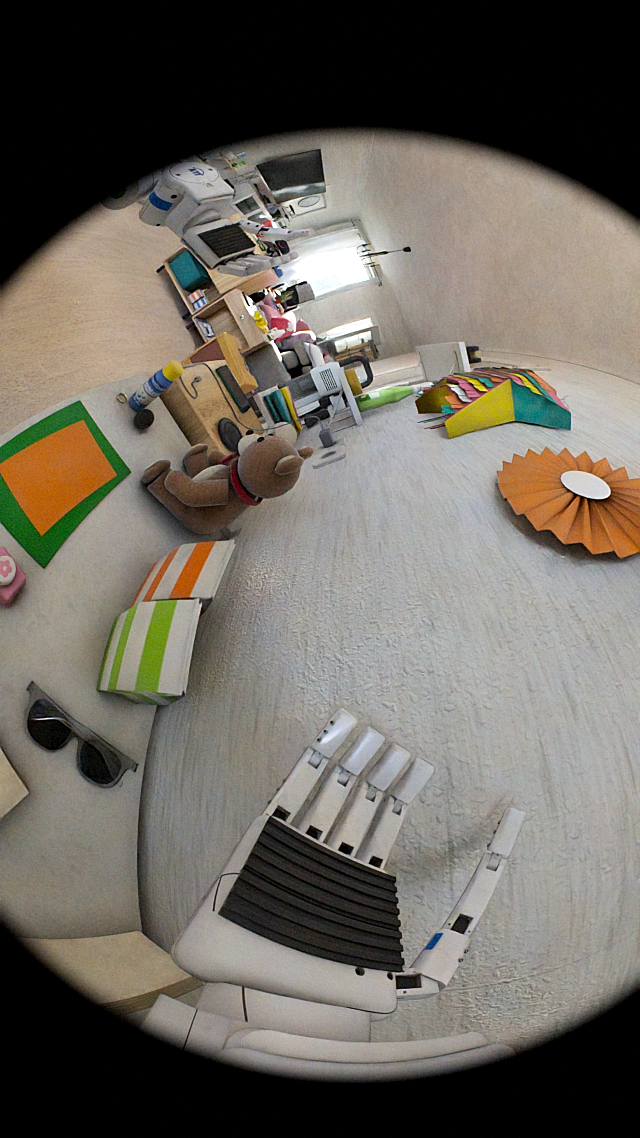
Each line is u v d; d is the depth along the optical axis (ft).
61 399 1.366
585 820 0.309
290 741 0.678
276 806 0.350
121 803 0.525
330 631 0.869
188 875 0.447
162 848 0.517
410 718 0.619
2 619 0.306
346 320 12.572
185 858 0.490
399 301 10.746
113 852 0.380
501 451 1.228
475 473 1.158
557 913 0.188
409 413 2.132
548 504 0.749
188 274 2.327
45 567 0.483
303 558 1.166
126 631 0.670
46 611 0.477
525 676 0.572
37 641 0.427
